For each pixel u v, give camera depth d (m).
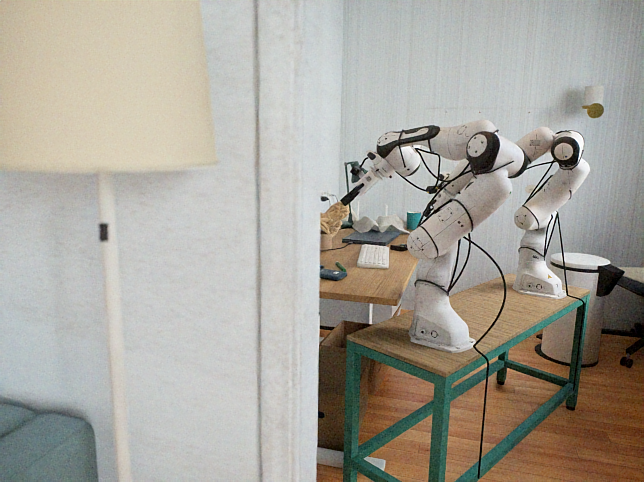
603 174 3.267
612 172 3.250
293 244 0.868
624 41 3.102
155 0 0.582
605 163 3.252
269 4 0.795
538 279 2.199
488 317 1.918
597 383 2.679
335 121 3.546
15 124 0.548
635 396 2.548
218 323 0.949
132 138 0.575
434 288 1.646
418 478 1.904
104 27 0.549
